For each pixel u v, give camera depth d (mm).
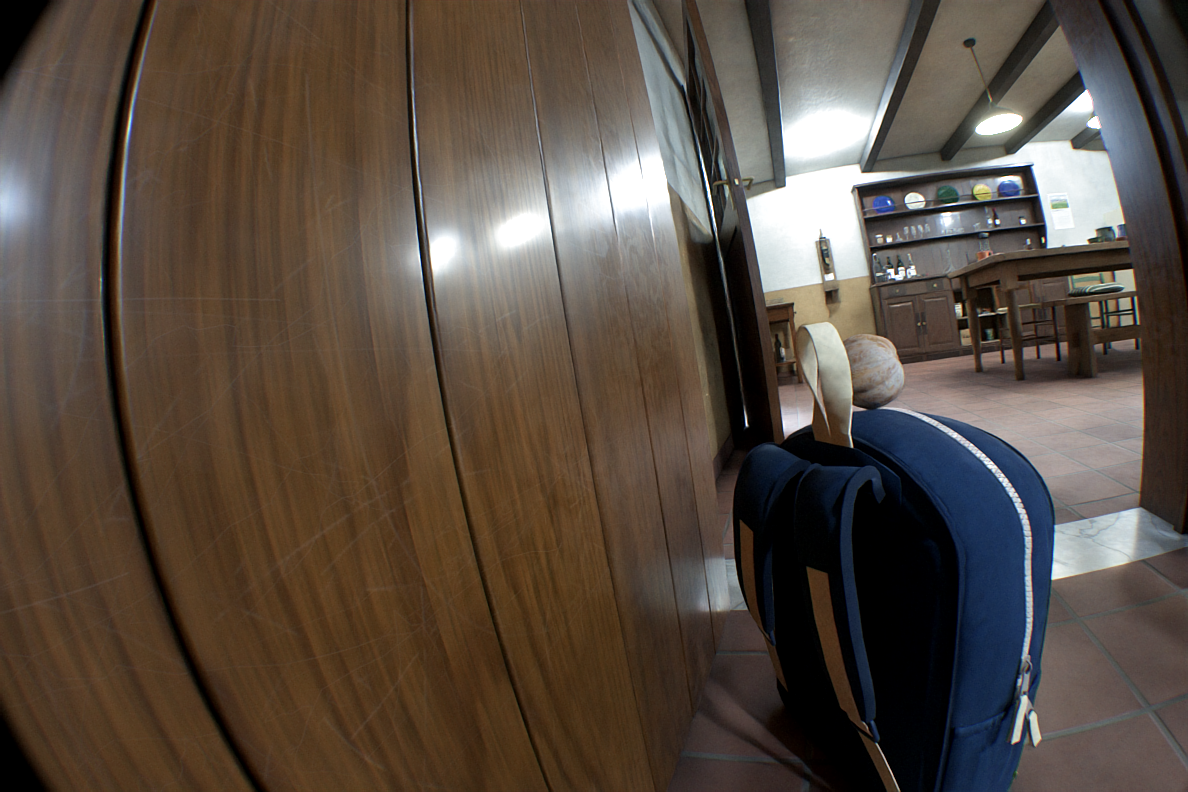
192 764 73
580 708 265
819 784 349
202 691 86
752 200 5202
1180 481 464
